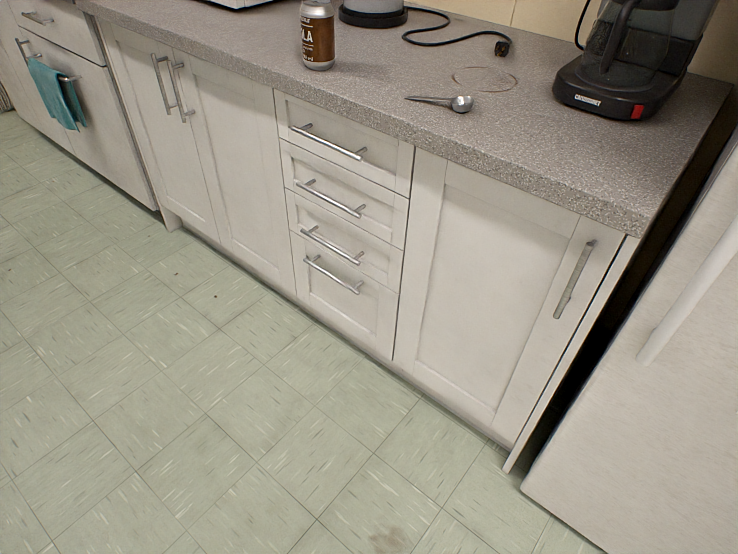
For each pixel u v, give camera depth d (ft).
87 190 7.140
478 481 4.115
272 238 4.683
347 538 3.759
